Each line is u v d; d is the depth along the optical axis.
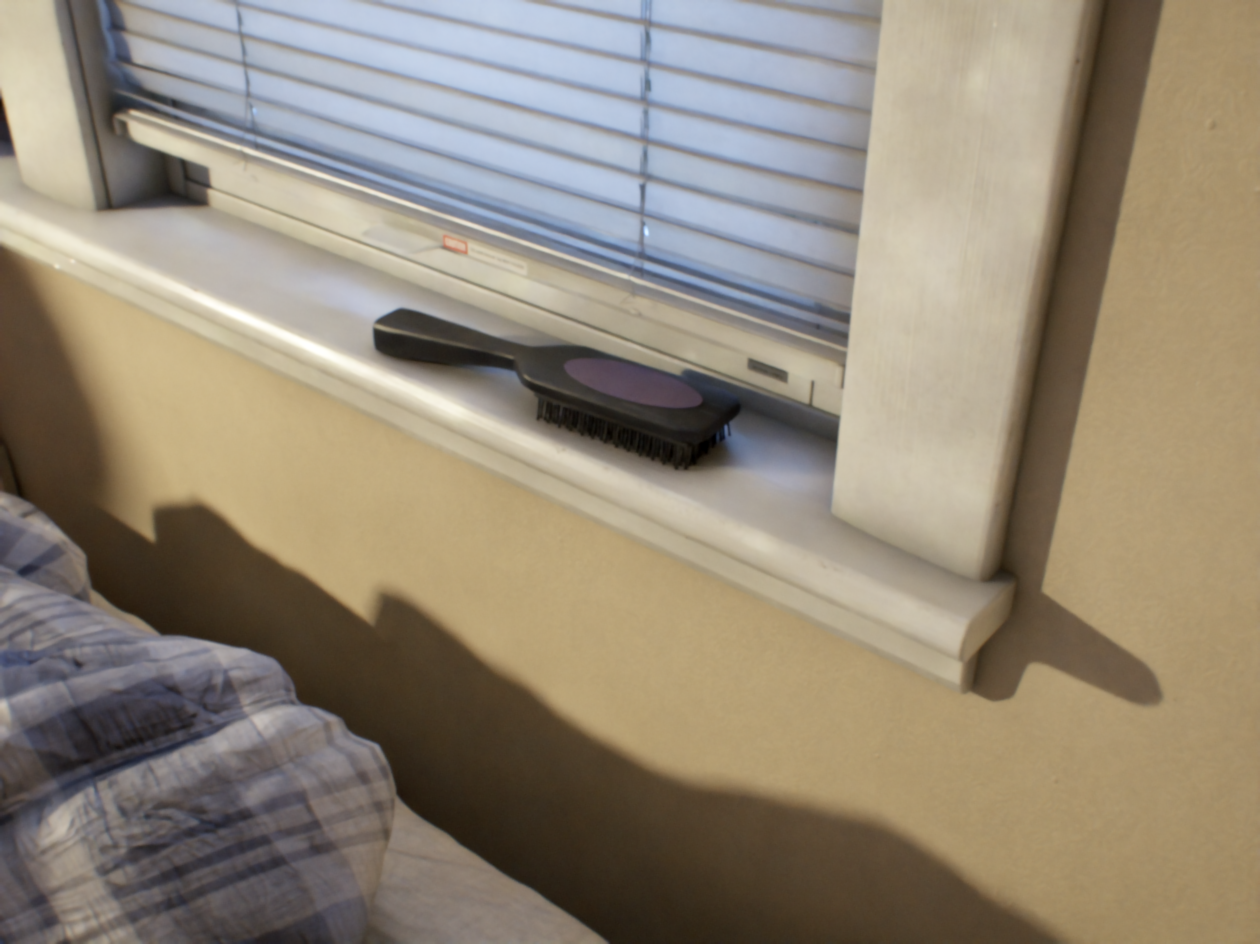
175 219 1.112
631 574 0.894
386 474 1.033
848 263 0.713
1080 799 0.728
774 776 0.884
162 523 1.322
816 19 0.664
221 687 0.755
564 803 1.062
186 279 1.007
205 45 0.999
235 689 0.755
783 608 0.796
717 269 0.774
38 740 0.714
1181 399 0.599
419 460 0.997
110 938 0.670
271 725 0.730
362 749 0.755
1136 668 0.672
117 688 0.740
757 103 0.707
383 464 1.029
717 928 0.998
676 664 0.902
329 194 0.960
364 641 1.161
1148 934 0.736
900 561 0.703
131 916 0.675
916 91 0.602
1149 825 0.706
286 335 0.938
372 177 0.948
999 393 0.635
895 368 0.670
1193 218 0.563
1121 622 0.666
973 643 0.670
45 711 0.722
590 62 0.768
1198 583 0.631
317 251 1.055
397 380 0.878
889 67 0.608
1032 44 0.557
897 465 0.693
